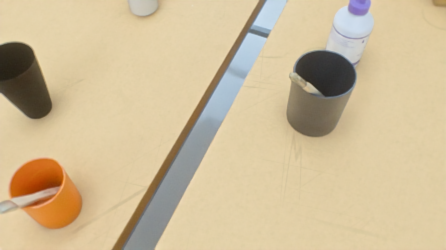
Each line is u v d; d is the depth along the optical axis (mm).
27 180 652
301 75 593
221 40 906
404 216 534
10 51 729
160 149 755
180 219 535
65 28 933
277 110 629
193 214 539
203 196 553
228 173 571
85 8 969
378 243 515
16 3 982
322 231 524
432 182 560
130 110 804
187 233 525
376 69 672
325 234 522
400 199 547
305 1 766
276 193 554
